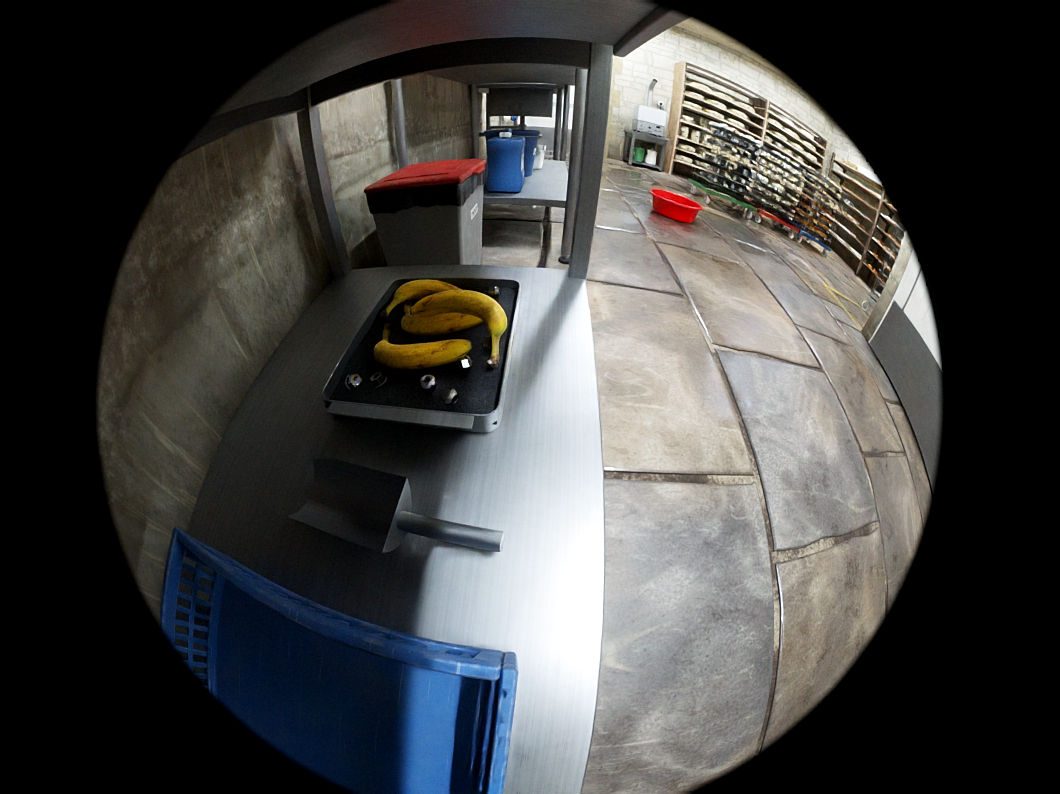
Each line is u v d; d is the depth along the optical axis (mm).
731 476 613
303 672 191
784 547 485
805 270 1622
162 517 234
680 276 1168
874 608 278
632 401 736
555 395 455
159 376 248
